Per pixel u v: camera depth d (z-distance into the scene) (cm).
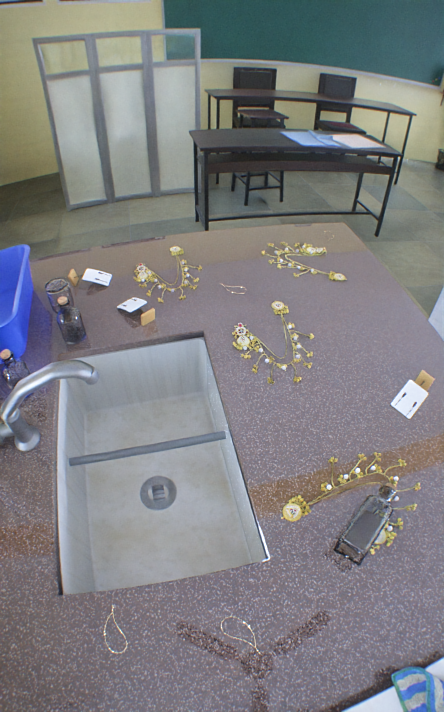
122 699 35.4
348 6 300.2
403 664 38.3
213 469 80.9
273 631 42.2
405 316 83.4
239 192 330.9
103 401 86.5
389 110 306.8
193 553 68.9
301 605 44.6
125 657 38.9
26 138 337.7
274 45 323.5
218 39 308.7
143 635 41.1
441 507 53.5
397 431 63.0
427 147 458.4
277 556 49.1
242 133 230.7
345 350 75.2
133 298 82.4
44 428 60.8
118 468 80.1
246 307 82.6
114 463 80.8
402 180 395.4
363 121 416.6
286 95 293.2
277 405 65.9
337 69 349.6
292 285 88.5
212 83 348.9
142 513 73.9
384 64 354.7
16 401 50.0
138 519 73.0
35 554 46.8
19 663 36.6
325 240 103.7
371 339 77.7
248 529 64.5
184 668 38.6
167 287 86.5
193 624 42.6
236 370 70.8
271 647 40.8
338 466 58.5
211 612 43.8
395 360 74.0
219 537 71.3
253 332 77.5
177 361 82.9
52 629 40.2
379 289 89.6
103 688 36.0
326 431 62.7
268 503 54.3
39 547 47.6
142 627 41.8
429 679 33.4
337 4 297.5
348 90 367.2
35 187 353.3
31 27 259.7
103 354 75.2
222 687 37.2
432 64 359.4
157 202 313.5
